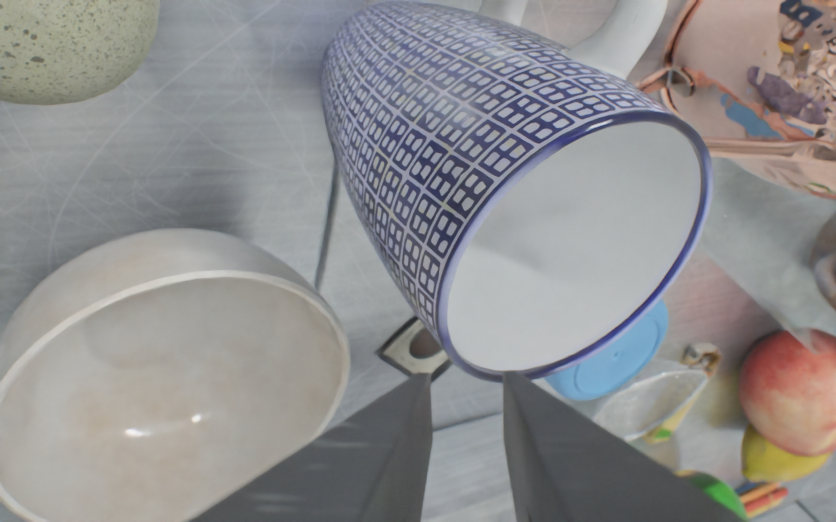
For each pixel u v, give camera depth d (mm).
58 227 260
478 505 373
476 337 229
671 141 212
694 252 458
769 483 742
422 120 196
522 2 236
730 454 680
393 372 390
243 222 294
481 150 179
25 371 262
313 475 72
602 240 248
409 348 385
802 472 614
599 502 65
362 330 361
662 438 556
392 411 87
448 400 428
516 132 177
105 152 253
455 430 434
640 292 234
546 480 72
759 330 562
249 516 65
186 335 299
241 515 65
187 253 231
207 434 308
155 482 293
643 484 68
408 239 193
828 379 511
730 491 606
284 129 279
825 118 290
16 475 251
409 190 192
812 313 588
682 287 475
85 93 188
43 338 213
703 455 652
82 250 269
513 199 271
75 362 278
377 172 205
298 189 297
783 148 296
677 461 633
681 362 528
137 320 284
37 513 251
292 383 304
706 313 509
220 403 312
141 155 259
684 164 213
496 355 225
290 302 292
